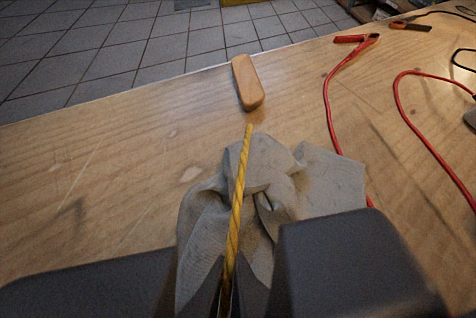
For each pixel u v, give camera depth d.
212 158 0.205
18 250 0.142
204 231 0.139
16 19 1.353
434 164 0.229
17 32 1.257
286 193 0.152
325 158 0.214
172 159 0.200
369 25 0.477
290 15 1.870
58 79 1.026
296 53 0.358
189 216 0.151
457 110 0.298
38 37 1.245
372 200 0.193
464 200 0.203
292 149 0.222
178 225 0.150
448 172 0.220
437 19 0.553
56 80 1.020
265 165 0.168
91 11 1.533
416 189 0.206
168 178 0.187
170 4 1.761
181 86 0.271
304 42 0.388
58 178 0.177
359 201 0.171
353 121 0.261
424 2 1.350
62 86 0.997
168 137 0.216
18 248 0.143
